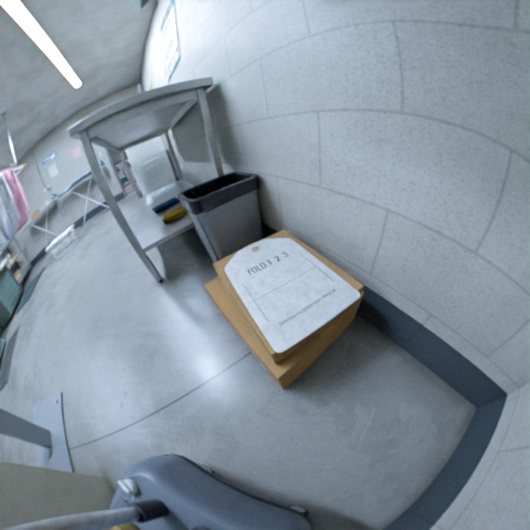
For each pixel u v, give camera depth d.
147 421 0.390
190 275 0.889
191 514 0.092
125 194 3.160
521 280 0.139
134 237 0.685
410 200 0.293
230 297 0.545
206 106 0.577
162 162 1.723
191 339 0.621
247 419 0.413
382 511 0.138
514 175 0.098
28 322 0.707
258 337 0.395
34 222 1.705
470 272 0.241
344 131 0.321
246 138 0.607
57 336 0.625
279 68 0.313
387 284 0.448
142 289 0.856
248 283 0.477
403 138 0.237
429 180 0.241
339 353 0.528
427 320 0.376
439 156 0.203
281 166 0.550
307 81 0.296
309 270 0.485
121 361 0.550
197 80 0.463
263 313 0.404
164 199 1.302
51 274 1.290
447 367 0.354
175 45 0.495
